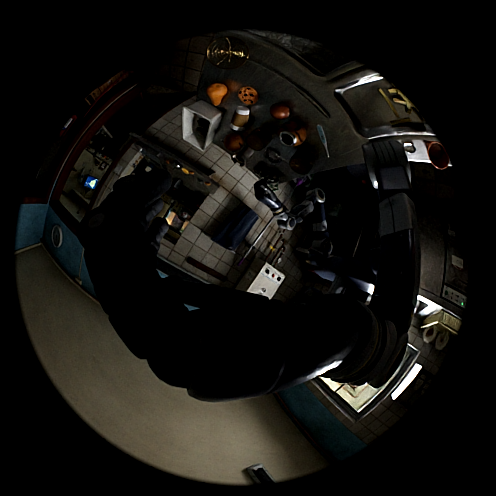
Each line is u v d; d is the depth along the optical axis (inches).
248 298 3.11
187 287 3.44
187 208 108.88
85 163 51.61
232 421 21.51
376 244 10.35
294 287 70.50
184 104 24.97
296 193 55.60
